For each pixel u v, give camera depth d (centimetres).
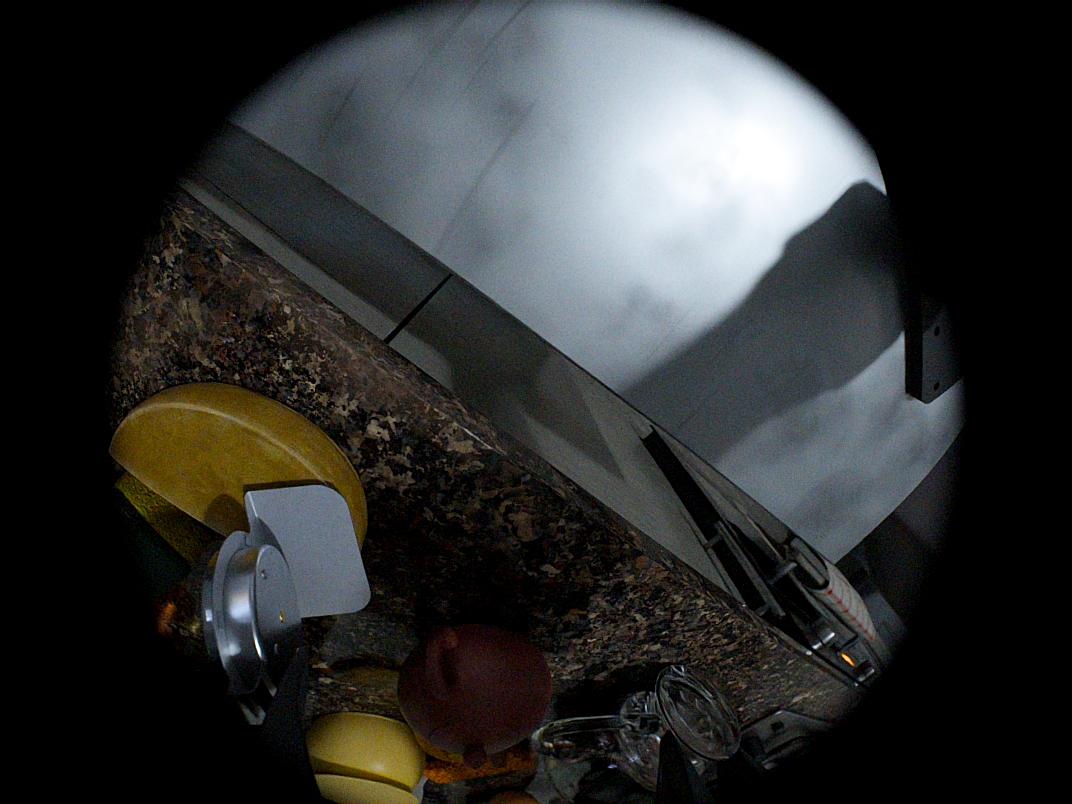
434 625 25.4
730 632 29.4
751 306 17.7
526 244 15.7
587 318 17.3
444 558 22.5
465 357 40.4
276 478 15.8
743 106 13.7
